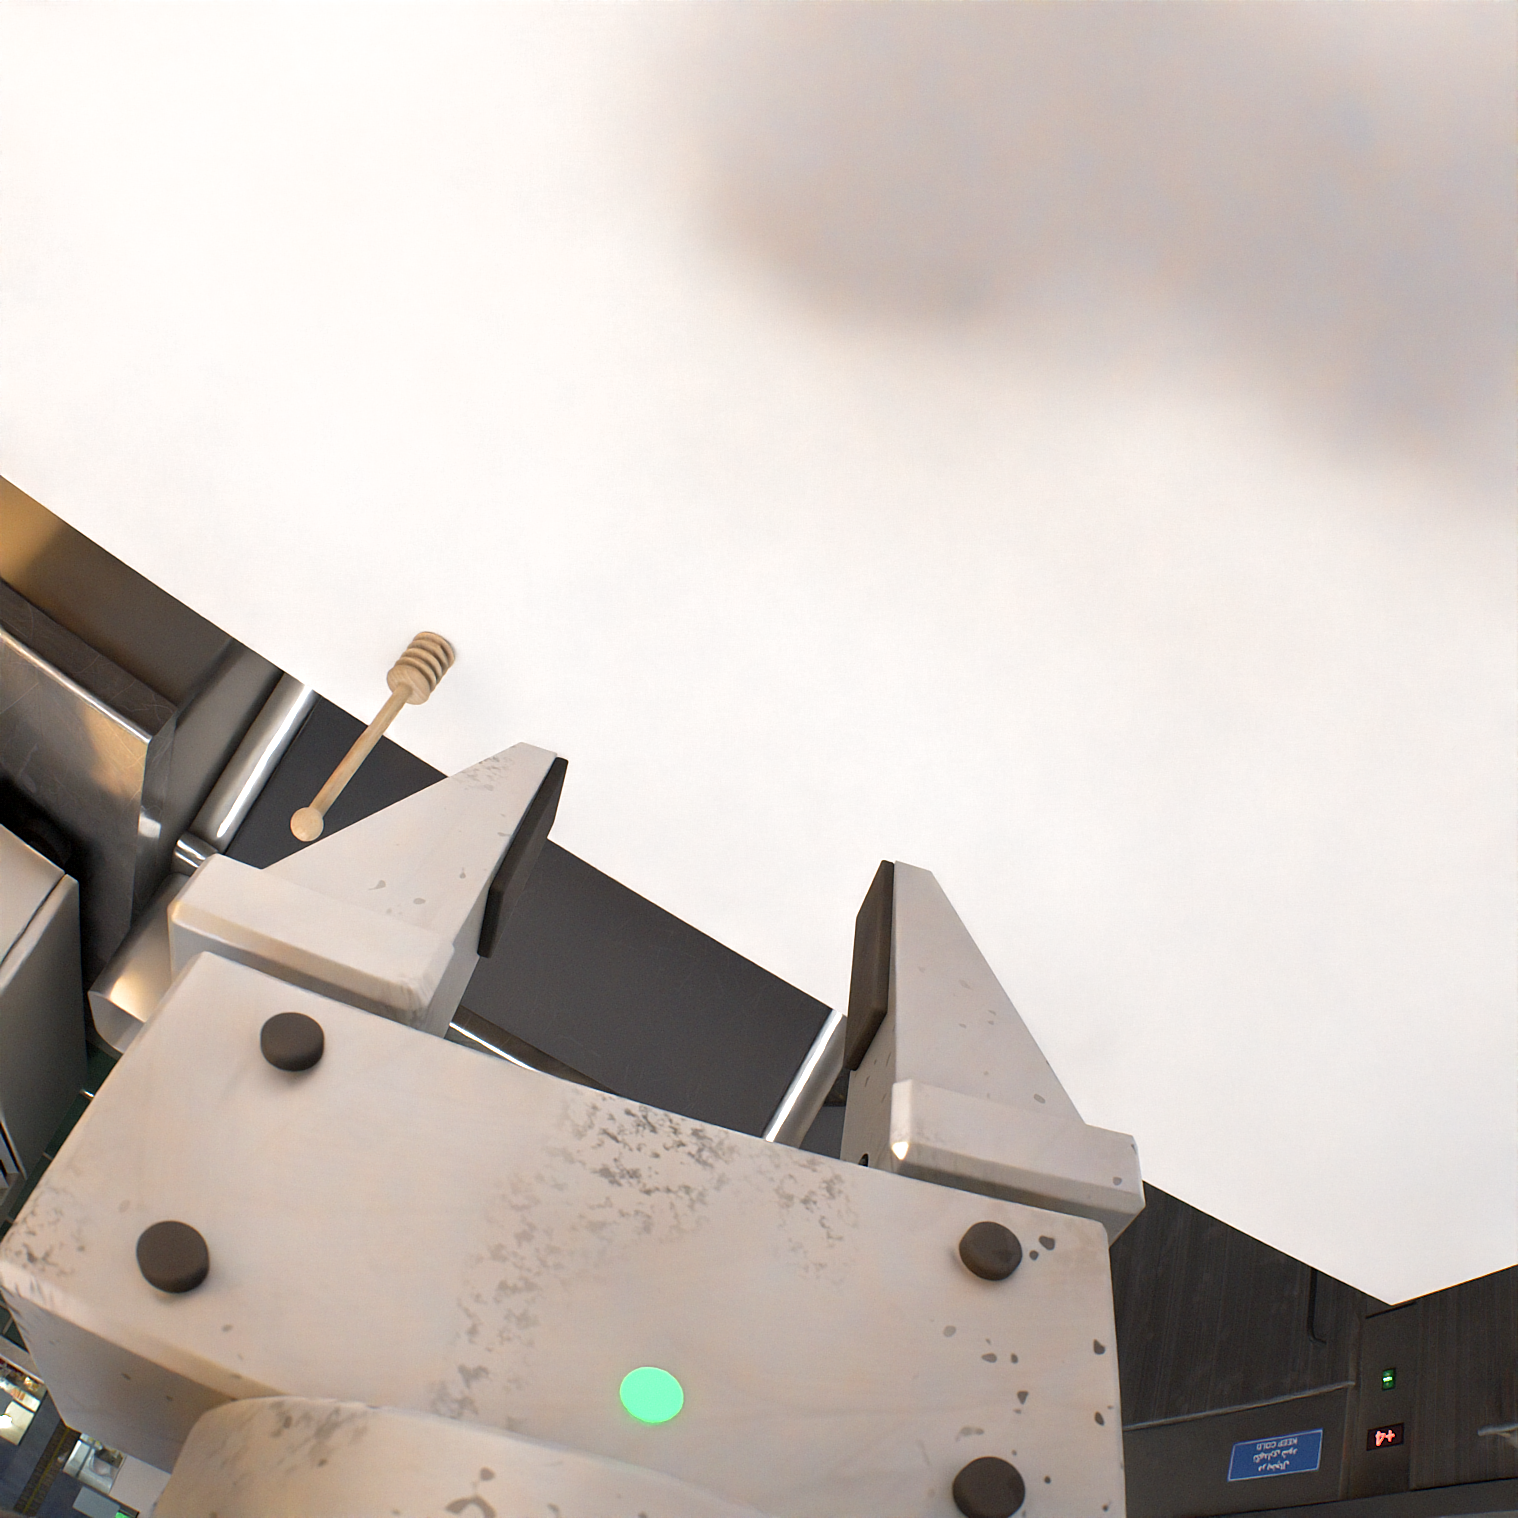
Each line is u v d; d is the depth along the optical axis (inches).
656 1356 3.29
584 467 15.59
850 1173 4.14
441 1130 3.79
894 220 11.99
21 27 12.30
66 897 24.22
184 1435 3.07
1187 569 13.95
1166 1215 68.27
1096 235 11.41
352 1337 3.03
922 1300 3.73
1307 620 13.86
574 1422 3.02
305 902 4.66
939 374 13.17
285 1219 3.29
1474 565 12.45
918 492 14.39
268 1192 3.35
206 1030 3.79
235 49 12.14
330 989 4.44
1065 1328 3.74
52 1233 2.91
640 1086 31.36
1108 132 10.55
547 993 30.97
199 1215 3.18
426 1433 2.47
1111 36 9.79
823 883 20.31
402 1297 3.20
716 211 12.48
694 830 20.31
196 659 23.96
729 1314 3.50
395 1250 3.34
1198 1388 55.97
